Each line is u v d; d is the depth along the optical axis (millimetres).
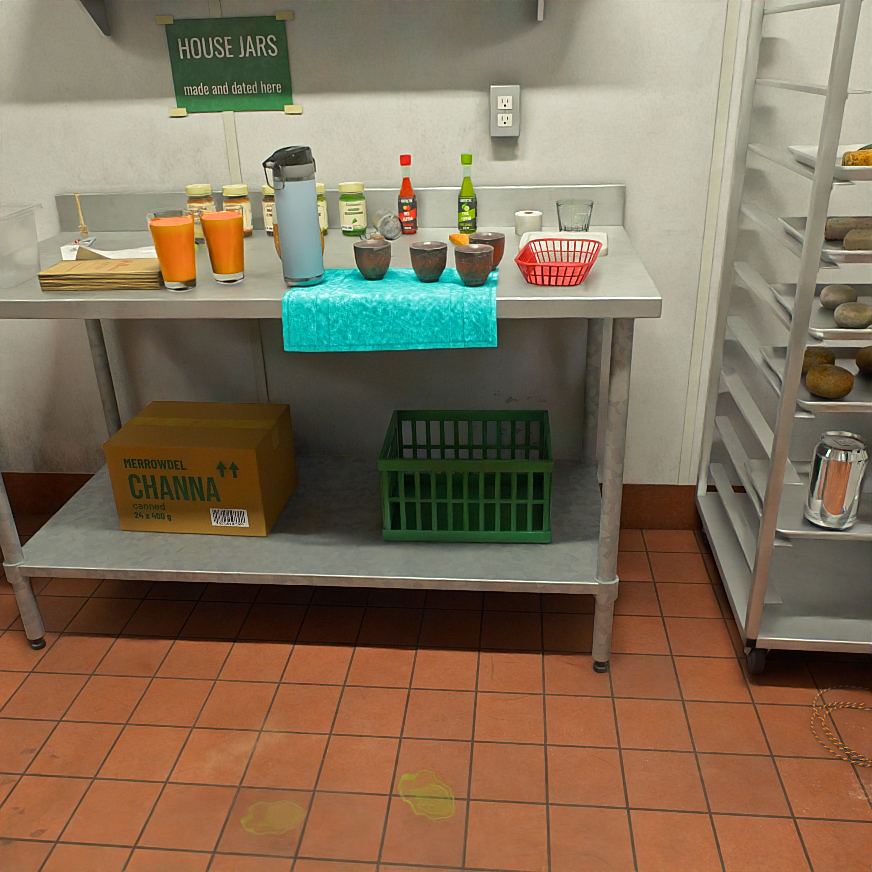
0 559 2474
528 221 2040
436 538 2007
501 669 1970
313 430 2490
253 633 2121
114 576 1962
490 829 1567
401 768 1707
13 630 2162
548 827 1568
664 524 2506
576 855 1511
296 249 1611
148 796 1661
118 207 2244
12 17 2086
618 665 1971
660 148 2070
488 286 1615
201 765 1730
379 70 2057
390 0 1990
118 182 2234
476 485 2260
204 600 2257
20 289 1722
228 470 1992
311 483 2312
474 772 1692
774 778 1656
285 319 1600
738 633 2064
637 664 1972
